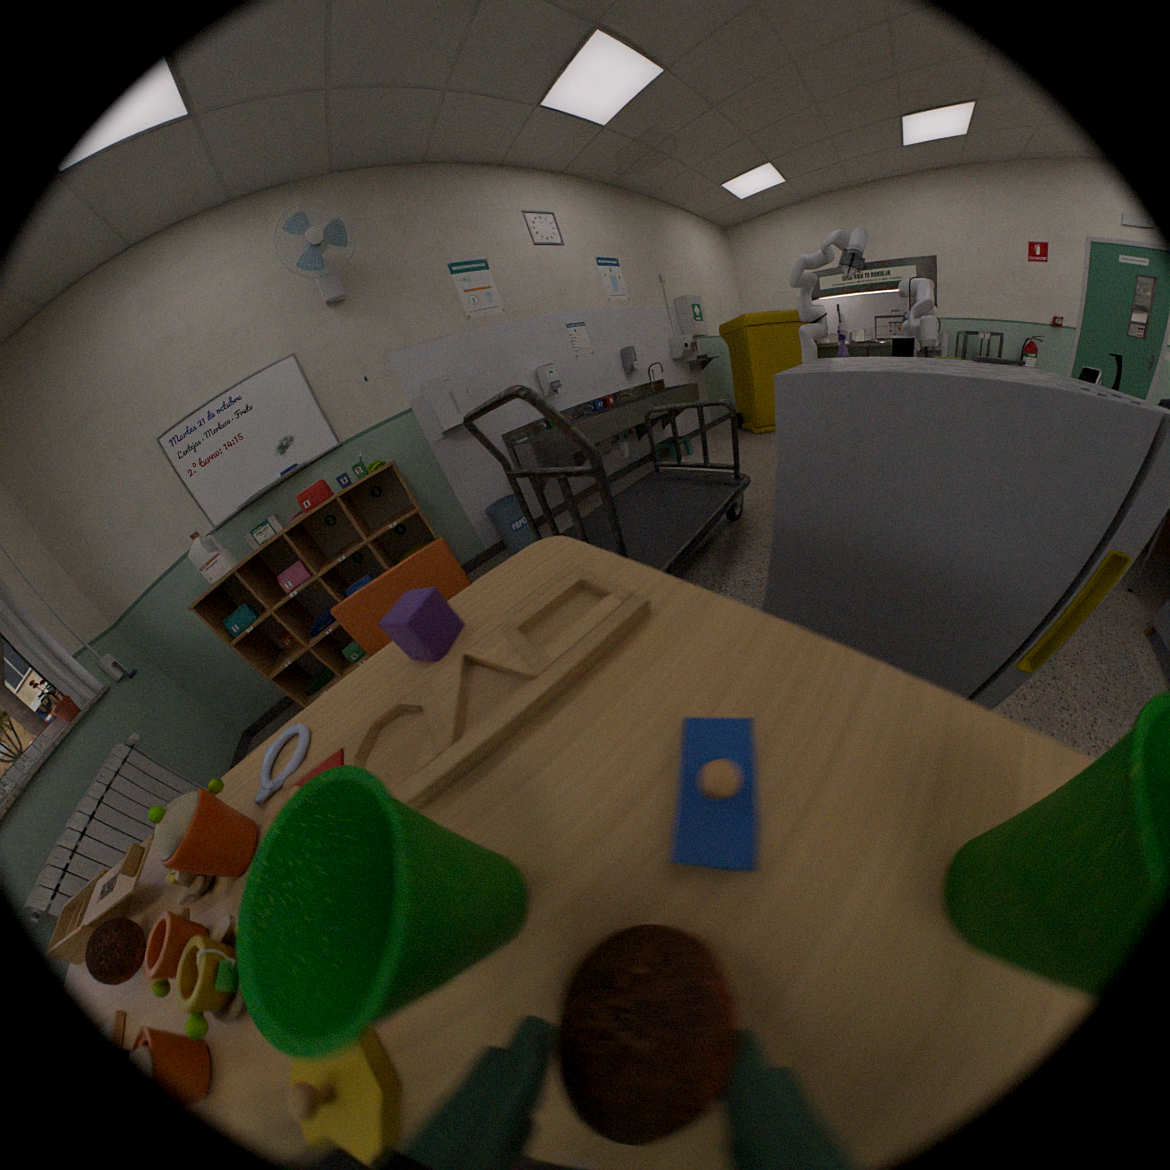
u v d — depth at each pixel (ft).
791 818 0.304
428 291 3.958
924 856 0.170
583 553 1.121
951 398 0.451
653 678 0.599
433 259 3.695
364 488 4.583
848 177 3.258
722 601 0.707
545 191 4.060
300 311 2.755
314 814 0.213
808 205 5.129
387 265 3.275
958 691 0.789
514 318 5.222
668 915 0.255
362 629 1.875
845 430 0.782
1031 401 0.259
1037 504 0.345
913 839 0.195
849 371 0.656
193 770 2.202
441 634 0.860
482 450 5.985
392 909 0.226
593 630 0.694
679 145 3.228
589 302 6.095
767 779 0.364
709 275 8.302
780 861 0.264
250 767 0.631
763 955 0.175
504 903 0.245
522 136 2.552
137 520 1.887
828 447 0.867
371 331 3.689
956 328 4.308
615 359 7.257
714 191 5.222
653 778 0.432
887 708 0.353
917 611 0.862
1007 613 0.526
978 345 3.991
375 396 4.226
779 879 0.245
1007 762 0.172
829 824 0.272
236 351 2.329
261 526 3.287
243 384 2.604
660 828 0.362
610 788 0.439
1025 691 1.076
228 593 3.282
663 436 9.531
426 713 0.621
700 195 5.482
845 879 0.206
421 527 5.560
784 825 0.300
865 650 1.170
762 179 4.310
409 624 0.746
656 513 4.124
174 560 2.516
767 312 6.427
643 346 7.680
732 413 3.722
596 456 2.165
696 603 0.733
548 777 0.484
